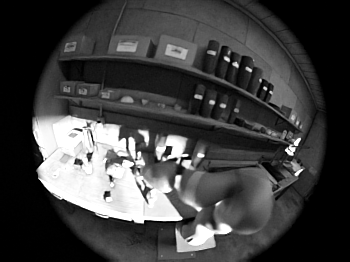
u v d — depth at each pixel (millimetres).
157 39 779
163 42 634
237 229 174
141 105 837
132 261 517
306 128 1840
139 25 678
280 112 1106
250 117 1281
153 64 796
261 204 172
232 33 797
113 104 734
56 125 646
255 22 707
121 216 572
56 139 691
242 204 203
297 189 1887
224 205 331
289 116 1131
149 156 1196
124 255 552
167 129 1163
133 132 1121
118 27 641
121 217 582
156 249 745
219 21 728
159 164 465
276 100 1231
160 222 970
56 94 602
